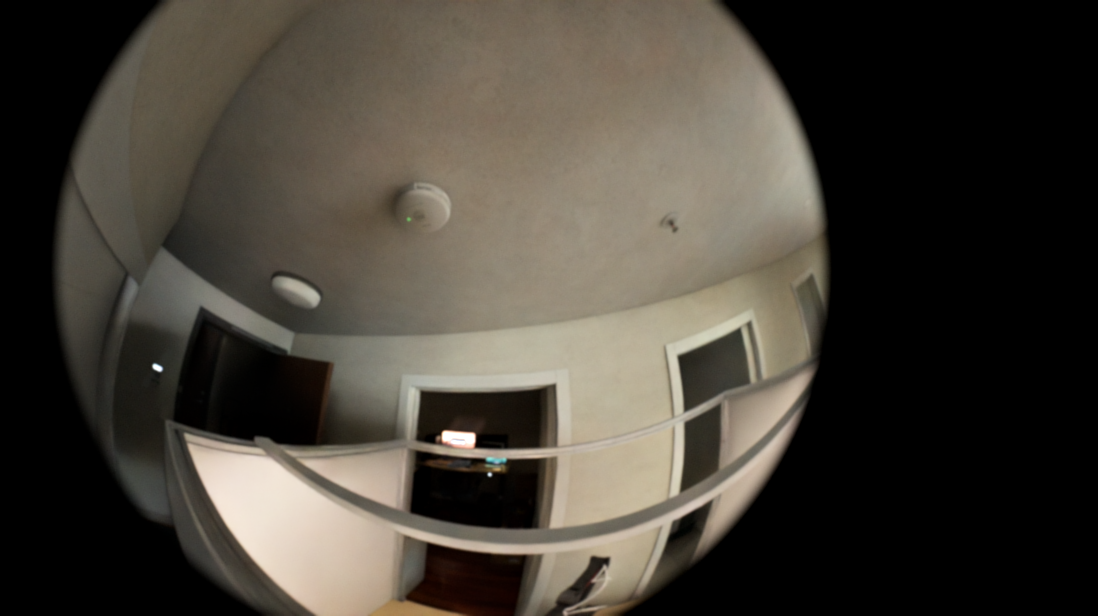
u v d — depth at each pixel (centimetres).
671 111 21.1
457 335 136.9
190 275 102.7
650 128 26.7
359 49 23.5
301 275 89.6
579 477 63.4
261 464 23.9
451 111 34.1
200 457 12.7
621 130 29.8
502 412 316.6
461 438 296.5
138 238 18.0
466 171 45.1
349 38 21.4
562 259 67.7
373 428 119.0
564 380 96.3
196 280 107.9
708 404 28.3
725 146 17.8
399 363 140.5
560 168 41.1
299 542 17.1
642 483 42.8
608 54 18.3
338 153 41.7
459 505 208.5
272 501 20.3
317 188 49.8
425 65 26.8
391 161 43.8
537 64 24.2
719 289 67.8
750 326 40.5
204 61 7.6
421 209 49.1
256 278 98.1
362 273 83.7
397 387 131.0
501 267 74.1
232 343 236.0
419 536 12.0
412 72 27.9
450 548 110.0
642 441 58.0
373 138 39.1
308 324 159.1
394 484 58.3
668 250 55.9
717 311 63.9
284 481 26.2
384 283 89.0
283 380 150.8
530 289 85.5
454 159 42.8
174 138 14.8
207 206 51.9
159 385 52.5
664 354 76.0
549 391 107.0
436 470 289.3
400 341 149.8
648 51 13.7
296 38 18.9
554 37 19.2
